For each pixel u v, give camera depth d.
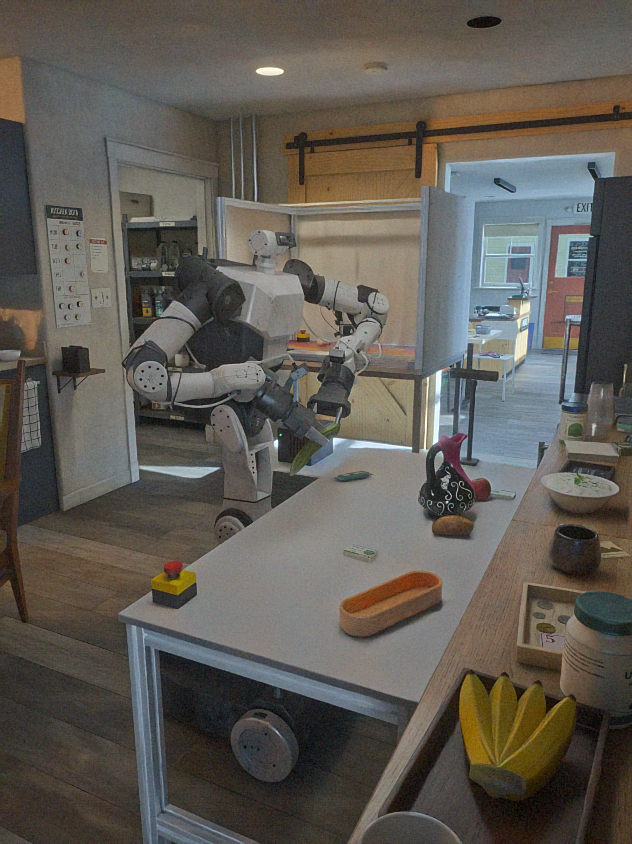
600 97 3.664
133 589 2.903
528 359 9.889
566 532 1.158
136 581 2.976
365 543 1.669
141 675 1.359
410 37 2.997
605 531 1.294
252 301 1.687
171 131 4.334
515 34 2.958
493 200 10.705
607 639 0.724
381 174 4.272
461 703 0.723
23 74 3.287
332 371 1.848
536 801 0.637
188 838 1.405
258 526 1.777
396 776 0.676
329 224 4.291
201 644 1.250
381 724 2.052
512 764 0.623
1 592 2.877
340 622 1.269
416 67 3.455
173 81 3.720
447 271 3.492
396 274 4.163
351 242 4.253
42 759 1.907
